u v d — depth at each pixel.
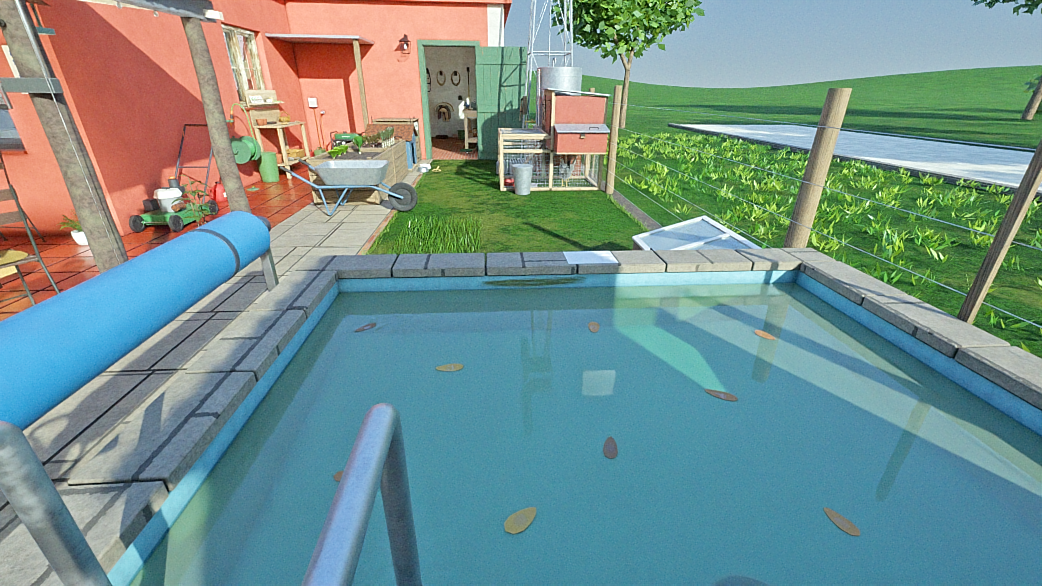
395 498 0.587
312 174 5.482
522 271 2.065
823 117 2.289
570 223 5.000
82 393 2.164
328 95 8.761
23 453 0.533
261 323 1.532
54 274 3.505
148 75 4.792
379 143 7.398
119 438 1.029
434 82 13.006
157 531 0.923
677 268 2.119
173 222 4.466
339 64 8.555
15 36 2.243
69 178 2.509
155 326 1.268
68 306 1.069
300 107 8.656
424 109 8.981
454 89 13.122
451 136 13.655
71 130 2.466
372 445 0.470
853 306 1.863
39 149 4.057
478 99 8.931
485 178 7.462
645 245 3.262
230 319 2.861
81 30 4.019
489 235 4.559
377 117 8.990
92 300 1.117
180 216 4.594
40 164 4.108
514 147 9.254
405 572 0.648
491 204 5.785
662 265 2.107
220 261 1.566
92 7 4.137
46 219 4.311
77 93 3.962
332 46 8.424
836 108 2.237
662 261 2.130
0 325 0.966
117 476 0.930
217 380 1.234
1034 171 1.387
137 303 1.206
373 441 0.475
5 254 2.583
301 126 7.800
